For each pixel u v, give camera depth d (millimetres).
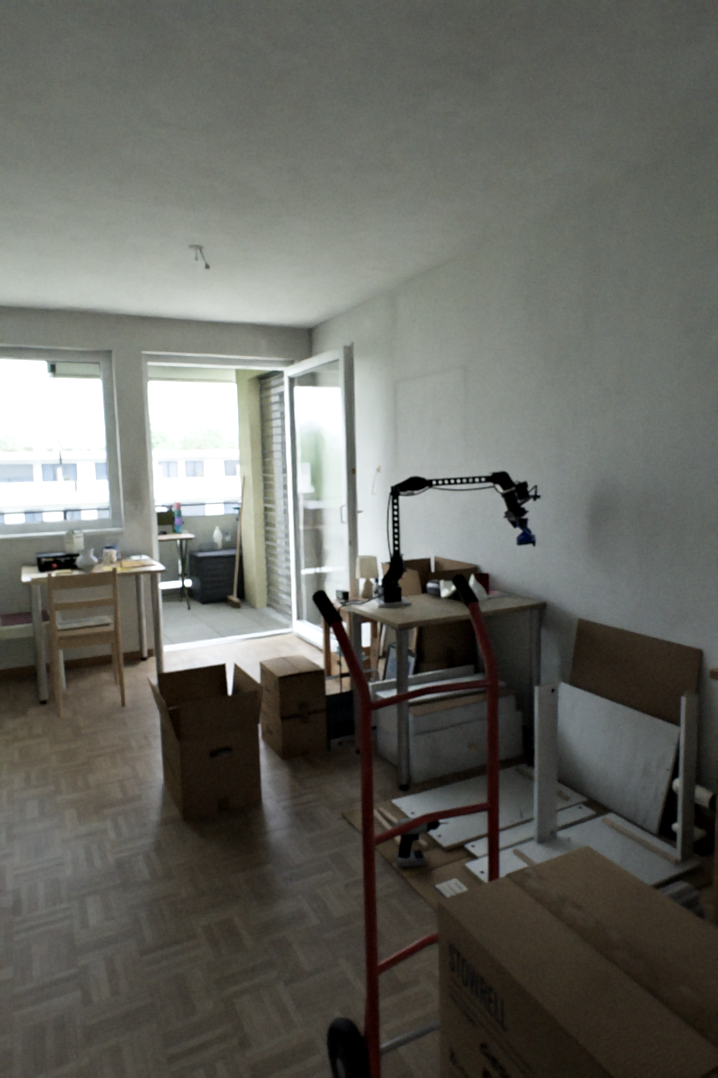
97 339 4613
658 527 2557
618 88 1972
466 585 1500
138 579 4781
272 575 6631
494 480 2958
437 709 2934
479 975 979
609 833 2427
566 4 1603
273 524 6589
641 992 874
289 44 1729
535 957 941
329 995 1743
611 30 1704
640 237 2535
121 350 4688
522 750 3149
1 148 2243
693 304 2361
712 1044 794
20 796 2860
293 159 2375
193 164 2395
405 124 2150
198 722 2607
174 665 4724
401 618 2811
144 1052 1586
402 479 4219
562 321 2919
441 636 3511
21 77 1844
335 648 4774
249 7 1586
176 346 4853
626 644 2718
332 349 4582
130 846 2458
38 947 1946
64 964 1876
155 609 4234
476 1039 999
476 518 3567
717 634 2371
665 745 2489
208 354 4960
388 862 2320
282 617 6152
